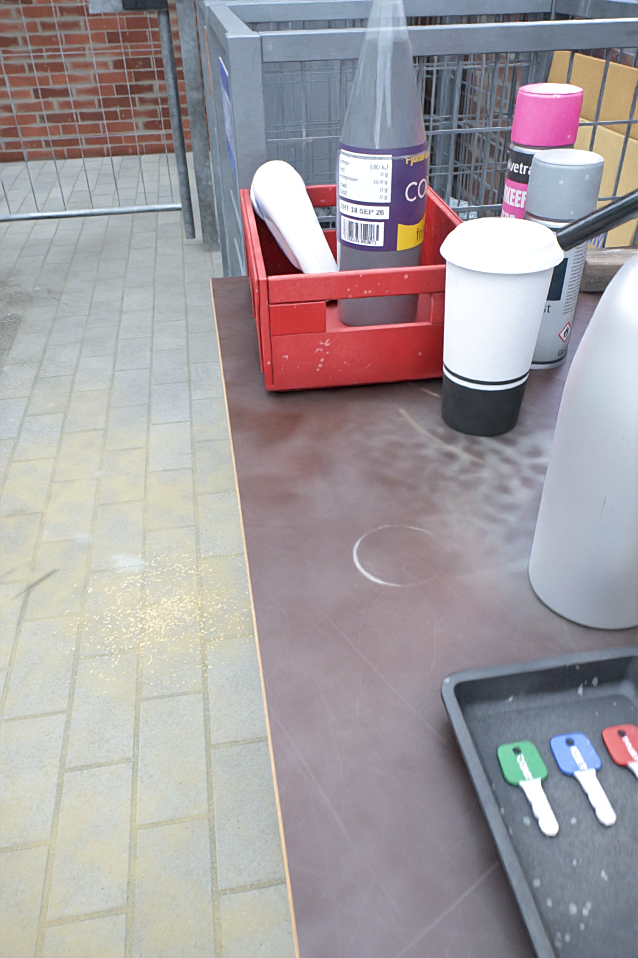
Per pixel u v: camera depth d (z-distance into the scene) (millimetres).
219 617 1299
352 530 545
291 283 641
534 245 543
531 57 1449
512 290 554
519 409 646
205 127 2614
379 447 634
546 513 452
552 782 376
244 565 1407
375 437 647
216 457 1706
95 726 1121
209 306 2428
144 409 1890
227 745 1092
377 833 359
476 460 616
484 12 1377
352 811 368
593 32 901
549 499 445
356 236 733
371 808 369
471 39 883
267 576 507
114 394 1959
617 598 442
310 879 342
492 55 1844
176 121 2590
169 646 1247
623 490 396
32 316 2388
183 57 2476
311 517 558
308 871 345
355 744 399
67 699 1162
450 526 547
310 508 567
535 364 743
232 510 1545
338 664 444
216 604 1325
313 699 423
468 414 633
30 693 1173
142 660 1225
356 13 1343
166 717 1131
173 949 869
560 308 707
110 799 1024
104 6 2354
